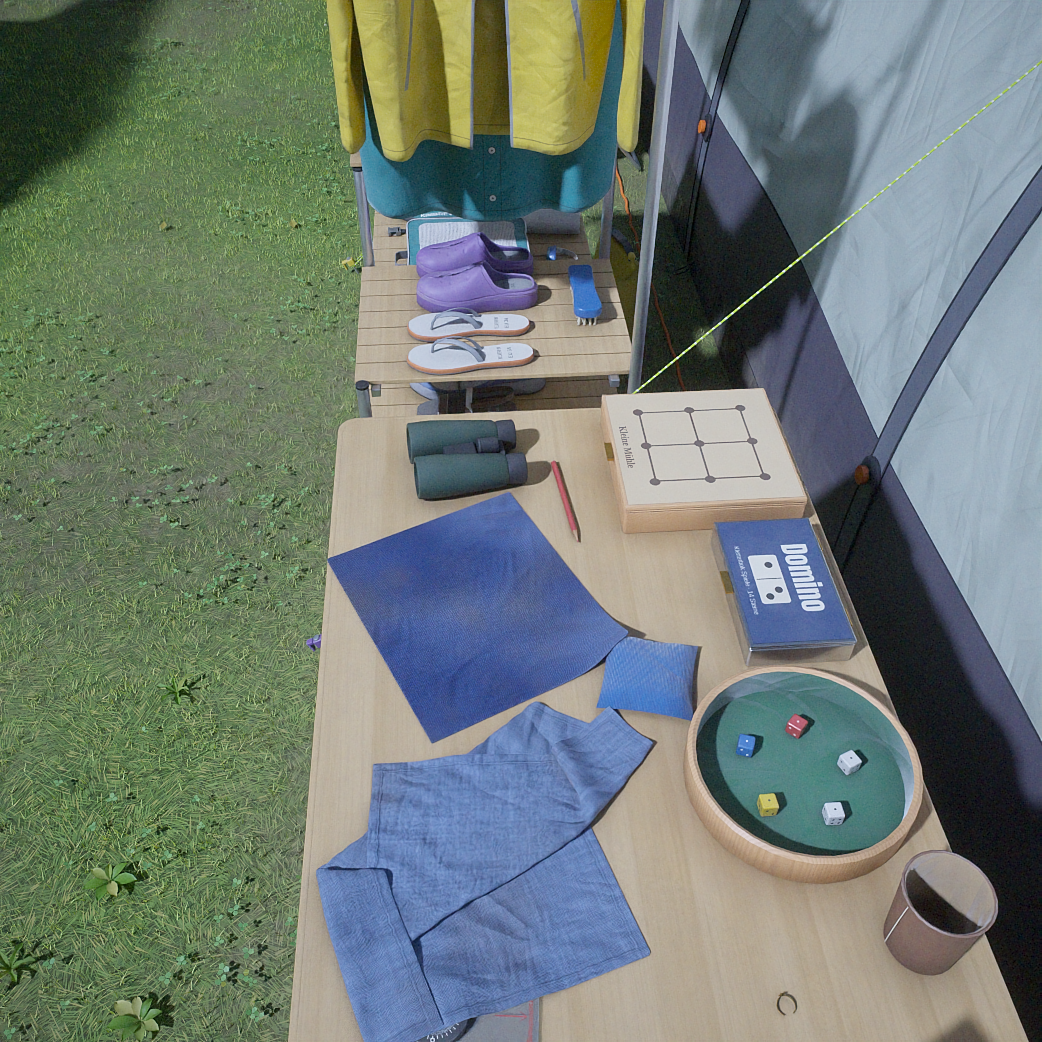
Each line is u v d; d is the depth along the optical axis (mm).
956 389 1563
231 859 1715
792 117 2293
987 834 1464
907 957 879
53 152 3559
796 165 2262
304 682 1972
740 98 2576
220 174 3452
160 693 1953
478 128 1596
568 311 1967
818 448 2053
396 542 1252
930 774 1619
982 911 858
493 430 1341
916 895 913
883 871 956
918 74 1829
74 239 3145
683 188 3077
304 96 3904
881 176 1882
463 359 1835
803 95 2250
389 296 2001
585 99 1535
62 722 1906
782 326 2283
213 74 4047
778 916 925
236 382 2629
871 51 1998
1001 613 1445
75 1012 1543
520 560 1232
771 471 1281
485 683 1103
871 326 1853
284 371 2676
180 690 1958
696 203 2912
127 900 1665
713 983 883
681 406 1372
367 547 1246
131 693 1952
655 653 1104
